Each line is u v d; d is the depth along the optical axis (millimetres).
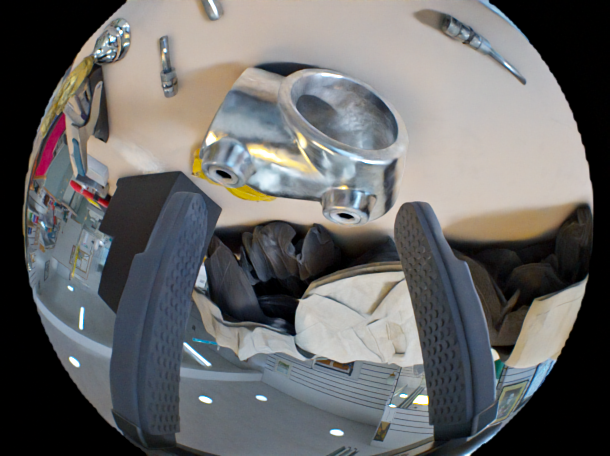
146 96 153
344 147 96
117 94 147
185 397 2357
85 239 1398
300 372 4068
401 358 327
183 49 109
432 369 63
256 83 99
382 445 1873
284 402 3474
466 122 118
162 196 266
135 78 131
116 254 251
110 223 294
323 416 3077
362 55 102
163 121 187
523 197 153
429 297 75
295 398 3801
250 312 378
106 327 3191
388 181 118
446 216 229
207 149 109
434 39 77
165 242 69
